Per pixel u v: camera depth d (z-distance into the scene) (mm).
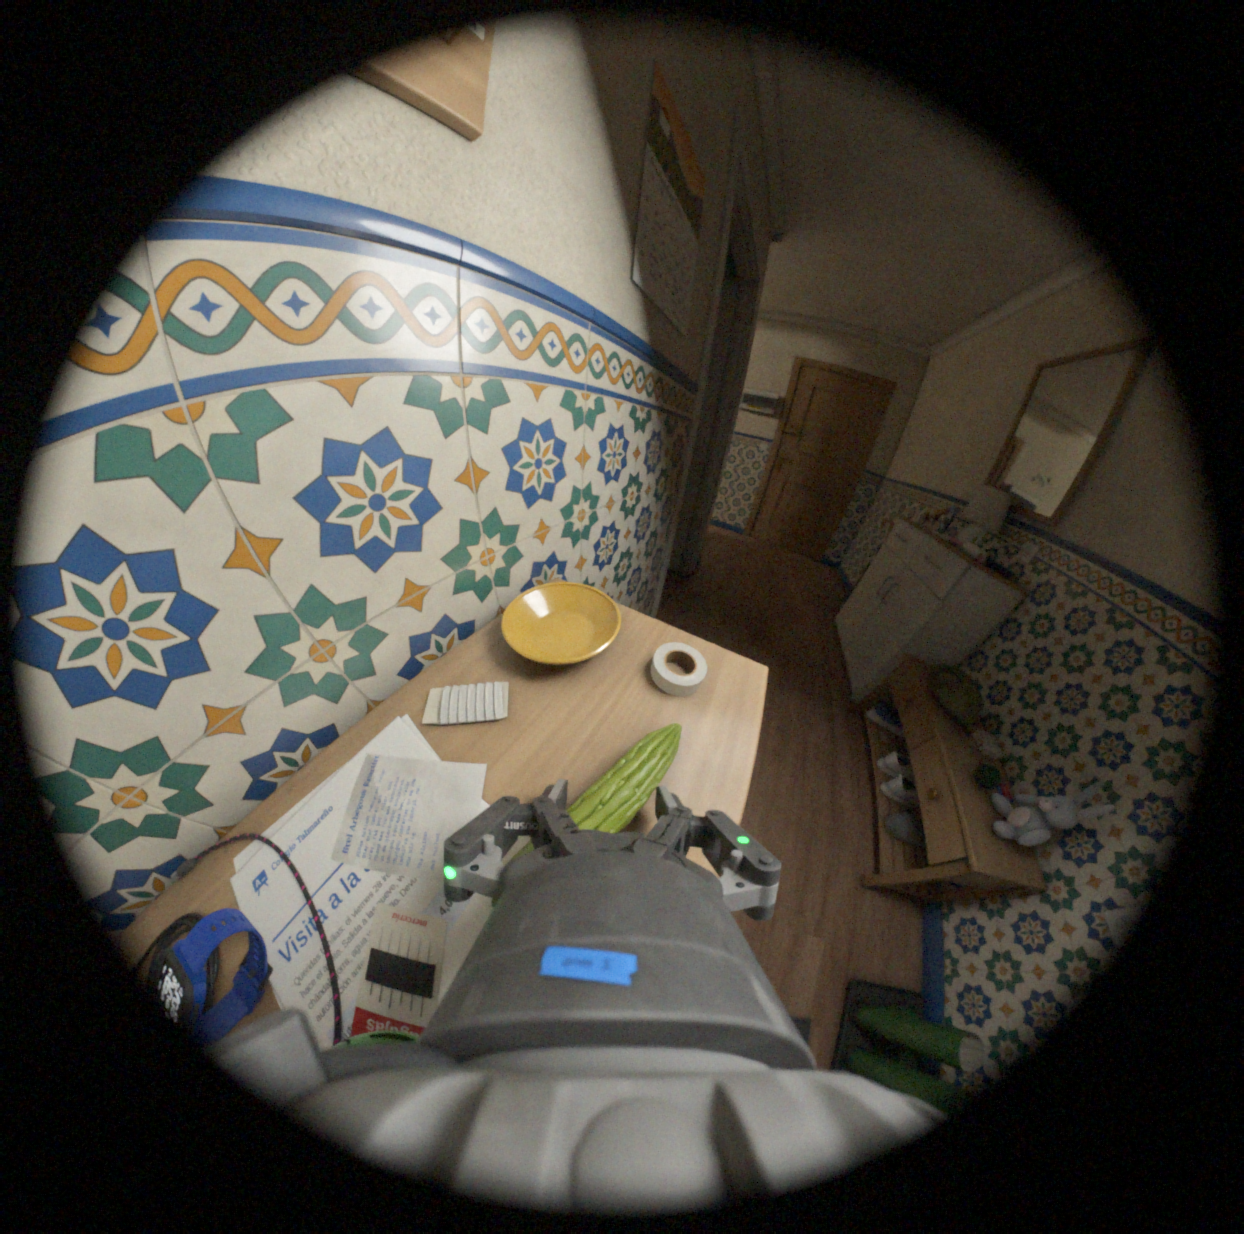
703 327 518
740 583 2033
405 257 79
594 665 279
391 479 164
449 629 280
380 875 100
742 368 1115
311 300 56
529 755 195
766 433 2295
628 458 491
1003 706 448
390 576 195
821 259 732
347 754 158
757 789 810
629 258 224
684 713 240
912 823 499
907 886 387
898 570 1033
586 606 336
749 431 2375
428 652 262
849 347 1411
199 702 68
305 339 67
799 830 673
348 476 134
